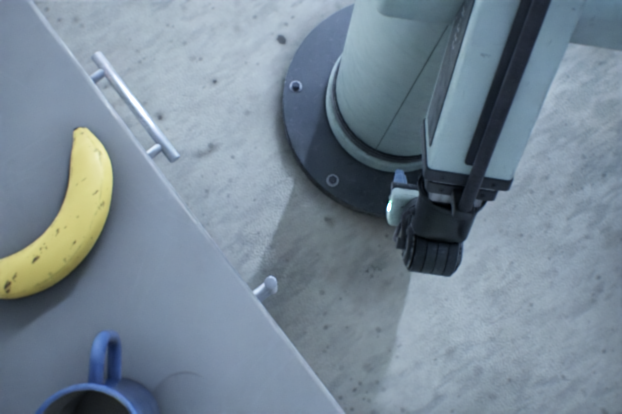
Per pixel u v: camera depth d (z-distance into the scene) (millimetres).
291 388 584
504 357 1489
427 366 1478
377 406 1461
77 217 564
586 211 1547
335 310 1488
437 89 766
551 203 1546
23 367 576
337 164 1485
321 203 1522
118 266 593
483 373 1482
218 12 1578
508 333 1497
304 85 1509
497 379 1481
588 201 1551
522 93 689
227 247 1497
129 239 597
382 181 1484
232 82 1555
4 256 589
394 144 1322
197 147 1528
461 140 733
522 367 1487
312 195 1524
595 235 1540
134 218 600
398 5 719
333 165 1484
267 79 1559
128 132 612
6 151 603
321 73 1515
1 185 599
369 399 1462
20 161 603
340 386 1464
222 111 1543
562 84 1590
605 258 1533
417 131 1214
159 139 725
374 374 1471
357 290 1496
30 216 596
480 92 692
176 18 1571
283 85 1559
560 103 1583
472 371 1481
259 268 1494
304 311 1484
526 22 613
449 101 705
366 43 1023
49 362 578
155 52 1557
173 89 1546
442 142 737
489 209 1537
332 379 1465
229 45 1568
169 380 580
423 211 840
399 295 1499
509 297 1509
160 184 605
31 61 617
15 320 582
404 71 980
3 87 612
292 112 1498
